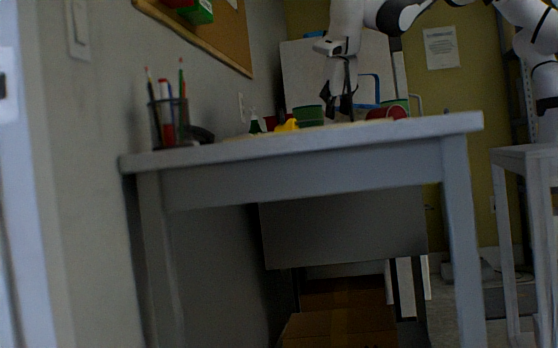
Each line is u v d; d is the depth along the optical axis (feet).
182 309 4.169
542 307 3.626
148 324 3.532
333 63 4.893
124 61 3.645
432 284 11.564
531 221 3.662
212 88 5.786
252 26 8.528
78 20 3.004
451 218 3.112
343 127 3.160
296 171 3.265
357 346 5.459
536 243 3.622
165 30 4.523
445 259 12.493
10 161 2.436
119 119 3.475
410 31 12.513
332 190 3.237
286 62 9.356
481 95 12.322
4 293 2.417
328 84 4.978
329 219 6.267
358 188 3.215
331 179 3.236
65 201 2.737
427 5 4.908
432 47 12.447
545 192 3.594
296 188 3.268
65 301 2.553
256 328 6.456
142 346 3.401
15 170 2.434
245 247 6.406
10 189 2.440
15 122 2.428
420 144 3.156
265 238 6.380
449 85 12.420
